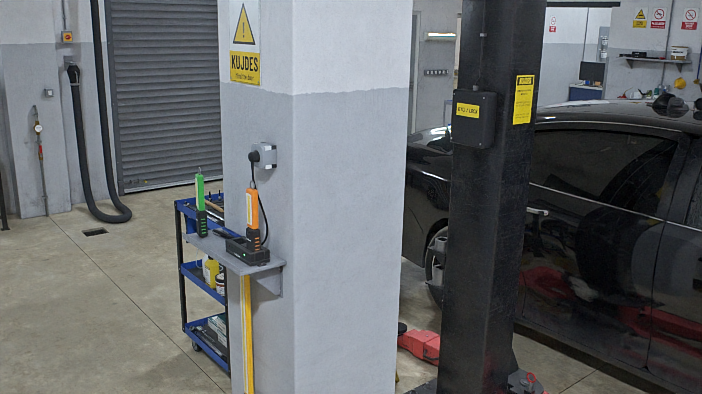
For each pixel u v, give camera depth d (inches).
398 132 81.92
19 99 215.87
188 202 131.27
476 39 99.89
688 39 307.01
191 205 131.35
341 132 75.77
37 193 227.05
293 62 69.24
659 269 109.70
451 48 363.57
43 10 214.15
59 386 122.82
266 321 83.85
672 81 316.84
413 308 162.27
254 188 75.41
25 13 210.69
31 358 132.64
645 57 318.75
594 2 343.47
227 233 85.77
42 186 227.65
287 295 78.24
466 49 101.85
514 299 111.64
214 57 272.39
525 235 132.02
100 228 219.41
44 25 215.51
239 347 91.98
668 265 108.41
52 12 216.29
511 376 120.26
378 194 82.17
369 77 76.61
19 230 213.44
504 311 110.43
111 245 201.73
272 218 78.16
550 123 132.53
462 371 114.36
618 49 337.17
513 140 100.48
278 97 72.66
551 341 146.28
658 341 113.43
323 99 72.91
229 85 81.67
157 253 195.94
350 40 73.44
